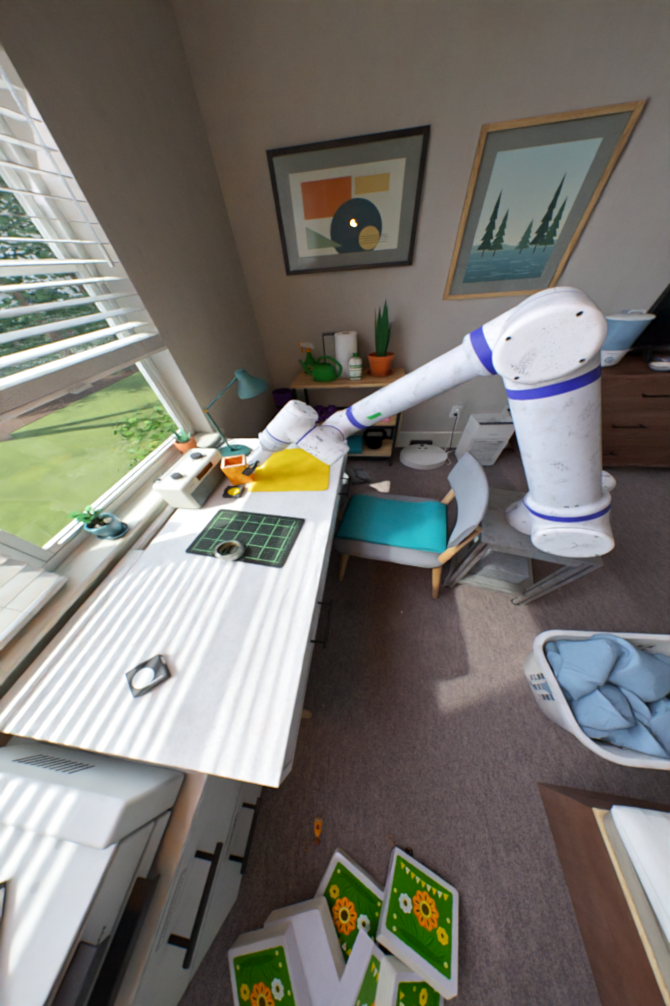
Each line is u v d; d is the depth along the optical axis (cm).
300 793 87.7
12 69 54.4
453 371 63.7
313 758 93.6
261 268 146.7
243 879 76.2
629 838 48.9
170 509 97.2
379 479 206.7
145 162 84.9
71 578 72.7
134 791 42.4
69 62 63.4
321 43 93.3
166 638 62.7
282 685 54.2
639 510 166.1
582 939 60.2
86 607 70.1
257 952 64.0
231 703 52.5
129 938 37.7
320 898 69.2
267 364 190.9
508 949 66.0
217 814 58.1
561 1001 61.1
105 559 77.1
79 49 65.2
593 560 86.7
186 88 99.5
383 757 92.6
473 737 94.8
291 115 105.9
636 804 68.9
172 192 96.3
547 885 72.1
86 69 67.0
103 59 70.7
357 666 113.7
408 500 127.8
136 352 86.1
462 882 73.4
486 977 63.6
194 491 90.0
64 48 62.3
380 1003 57.3
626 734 78.3
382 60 94.6
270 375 197.8
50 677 58.2
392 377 167.5
